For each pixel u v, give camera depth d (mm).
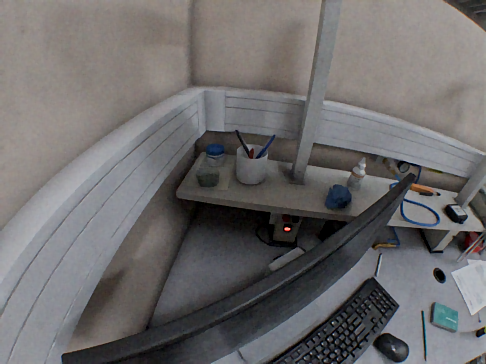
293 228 598
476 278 467
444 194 555
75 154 193
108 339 242
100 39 176
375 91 458
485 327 270
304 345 373
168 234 518
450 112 428
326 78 351
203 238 636
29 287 87
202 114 484
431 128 478
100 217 190
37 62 103
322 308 469
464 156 445
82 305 149
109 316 258
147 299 404
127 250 330
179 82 442
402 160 507
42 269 105
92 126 214
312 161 625
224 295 490
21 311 72
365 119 458
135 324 341
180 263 553
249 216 731
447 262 559
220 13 390
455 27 269
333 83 470
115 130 258
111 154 203
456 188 585
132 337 105
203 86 502
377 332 387
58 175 164
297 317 441
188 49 438
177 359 154
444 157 467
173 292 477
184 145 415
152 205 419
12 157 103
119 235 228
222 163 574
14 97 91
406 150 485
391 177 614
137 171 259
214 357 259
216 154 543
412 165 549
